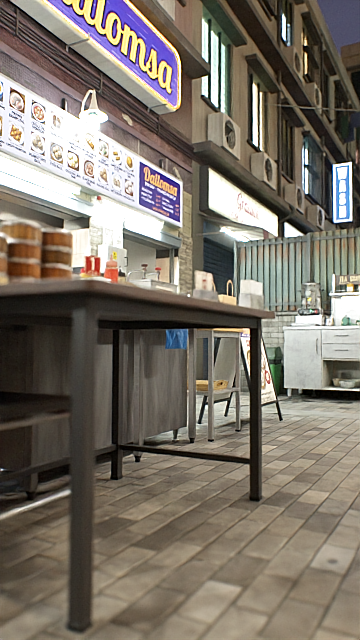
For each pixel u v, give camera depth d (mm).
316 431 3932
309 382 6267
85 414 1167
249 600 1300
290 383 6375
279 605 1280
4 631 1152
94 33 5354
